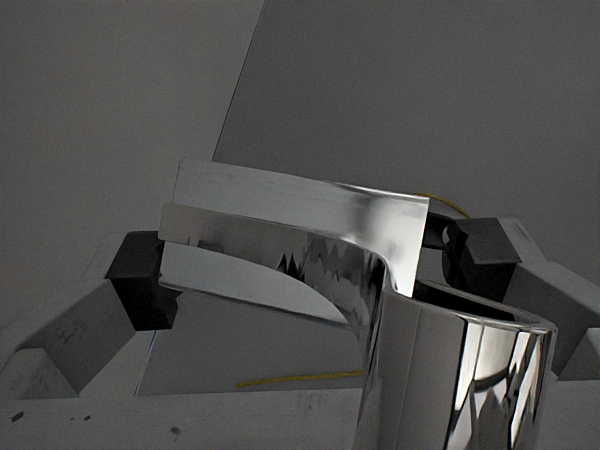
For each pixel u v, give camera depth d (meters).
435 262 0.305
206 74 0.305
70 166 0.171
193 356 0.275
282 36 0.413
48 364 0.069
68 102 0.164
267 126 0.362
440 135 0.358
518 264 0.082
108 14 0.181
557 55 0.402
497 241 0.088
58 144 0.162
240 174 0.084
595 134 0.359
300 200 0.081
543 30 0.418
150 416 0.053
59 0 0.152
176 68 0.255
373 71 0.392
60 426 0.052
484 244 0.088
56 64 0.155
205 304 0.291
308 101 0.375
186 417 0.052
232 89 0.373
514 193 0.332
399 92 0.380
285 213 0.082
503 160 0.346
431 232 0.087
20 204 0.148
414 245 0.077
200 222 0.084
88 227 0.190
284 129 0.360
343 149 0.351
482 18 0.425
